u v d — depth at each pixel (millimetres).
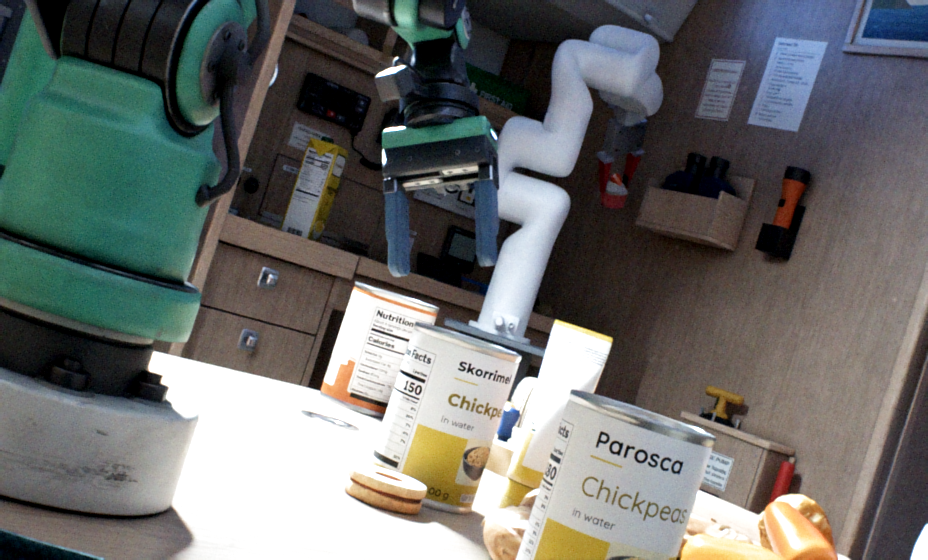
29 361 585
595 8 3258
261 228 2630
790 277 2935
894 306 2727
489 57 3831
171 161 595
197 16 596
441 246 3536
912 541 2798
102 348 596
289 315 2738
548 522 649
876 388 2711
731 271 3060
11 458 557
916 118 2798
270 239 2647
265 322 2945
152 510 606
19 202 588
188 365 1209
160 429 594
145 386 615
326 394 1290
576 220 3478
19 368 585
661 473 636
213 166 619
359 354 1275
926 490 2794
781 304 2935
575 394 660
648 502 635
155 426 590
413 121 959
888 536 2740
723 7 3280
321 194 2783
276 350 2735
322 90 3208
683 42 3351
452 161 944
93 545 535
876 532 2706
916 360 2683
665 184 3173
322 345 3375
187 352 2613
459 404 871
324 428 1085
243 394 1132
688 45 3336
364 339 1275
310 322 2772
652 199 3159
